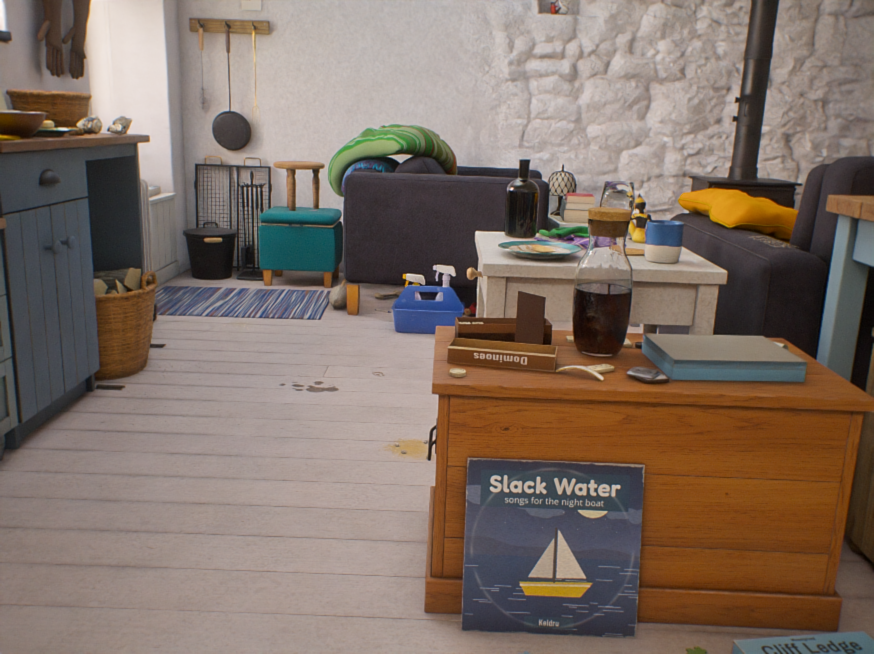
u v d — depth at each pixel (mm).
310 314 3813
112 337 2767
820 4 4413
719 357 1517
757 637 1519
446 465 1493
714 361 1498
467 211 3663
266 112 4658
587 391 1438
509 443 1480
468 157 4690
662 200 4640
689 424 1464
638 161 4601
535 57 4532
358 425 2481
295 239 4347
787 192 4089
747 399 1436
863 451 1780
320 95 4629
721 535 1514
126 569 1670
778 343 1680
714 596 1531
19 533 1798
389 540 1815
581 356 1634
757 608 1535
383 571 1691
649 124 4577
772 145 4556
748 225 2306
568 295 1925
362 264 3765
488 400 1461
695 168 4593
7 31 2800
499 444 1481
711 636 1516
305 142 4691
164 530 1828
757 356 1532
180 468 2144
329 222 4326
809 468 1479
